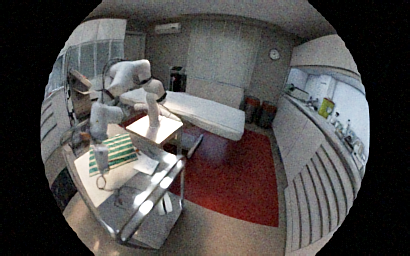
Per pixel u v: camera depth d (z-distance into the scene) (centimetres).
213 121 114.4
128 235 25.2
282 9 93.5
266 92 268.3
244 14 166.4
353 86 58.3
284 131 188.4
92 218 59.6
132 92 155.6
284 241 69.7
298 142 132.7
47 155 65.0
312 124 108.4
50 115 71.2
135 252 52.4
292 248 52.3
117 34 151.9
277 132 221.0
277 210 104.2
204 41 249.3
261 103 286.4
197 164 153.4
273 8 103.6
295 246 50.9
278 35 187.9
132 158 54.7
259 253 63.7
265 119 264.2
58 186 54.6
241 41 234.1
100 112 31.5
